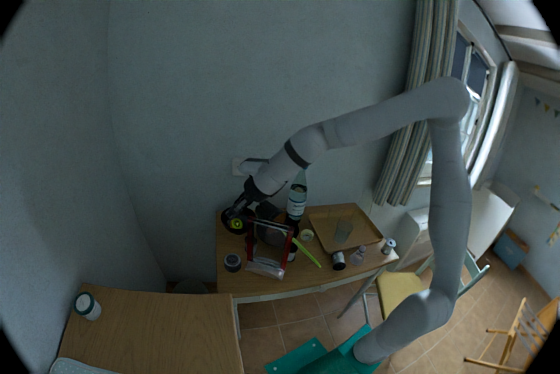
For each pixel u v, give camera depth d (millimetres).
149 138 689
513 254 1251
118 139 644
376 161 1027
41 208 241
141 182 773
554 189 809
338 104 807
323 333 1048
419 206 1421
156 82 586
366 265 718
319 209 1035
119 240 646
